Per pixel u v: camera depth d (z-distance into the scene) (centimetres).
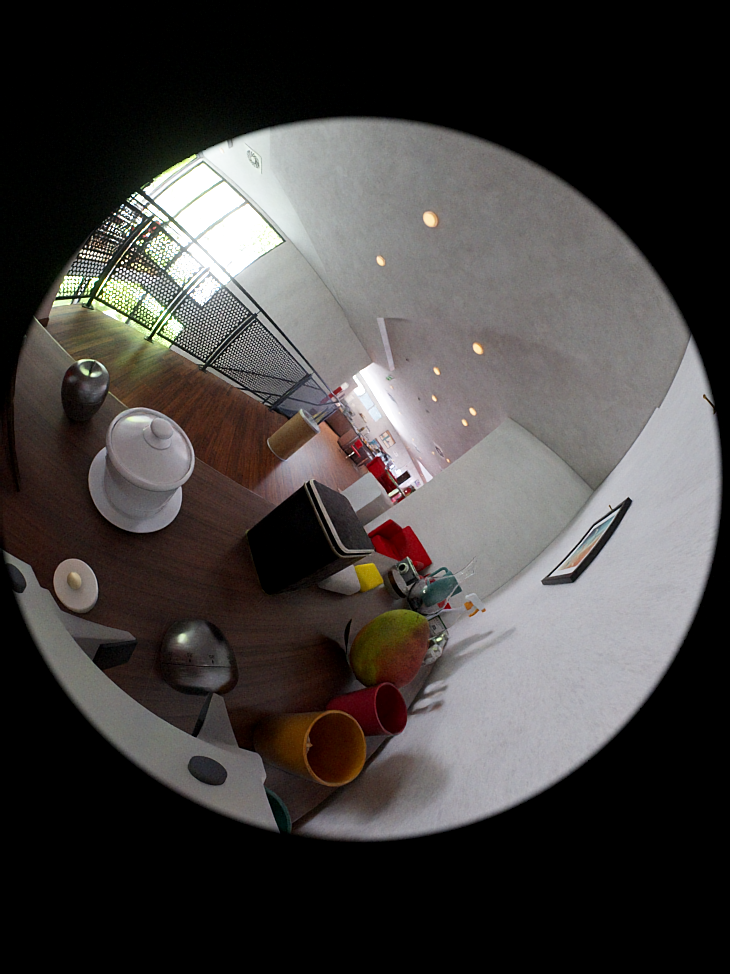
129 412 9.6
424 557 175.5
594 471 101.4
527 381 134.8
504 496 166.4
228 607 15.6
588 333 43.8
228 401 218.1
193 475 21.9
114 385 61.9
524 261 44.3
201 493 21.8
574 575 29.1
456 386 270.2
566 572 35.7
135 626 6.1
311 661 18.5
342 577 33.4
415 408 544.1
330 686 16.9
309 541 20.6
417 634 19.7
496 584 134.0
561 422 120.7
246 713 7.7
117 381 64.7
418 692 28.7
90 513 6.7
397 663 17.3
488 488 179.3
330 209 91.9
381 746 11.7
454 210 40.8
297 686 14.0
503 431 195.9
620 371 36.4
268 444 255.3
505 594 88.5
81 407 5.8
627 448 57.0
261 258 232.7
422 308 173.9
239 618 15.8
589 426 89.3
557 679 8.0
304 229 162.2
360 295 256.7
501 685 15.2
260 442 239.9
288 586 21.2
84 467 7.0
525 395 149.5
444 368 263.1
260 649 14.8
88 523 6.2
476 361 186.6
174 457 12.8
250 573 21.6
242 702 8.5
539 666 13.1
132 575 8.5
